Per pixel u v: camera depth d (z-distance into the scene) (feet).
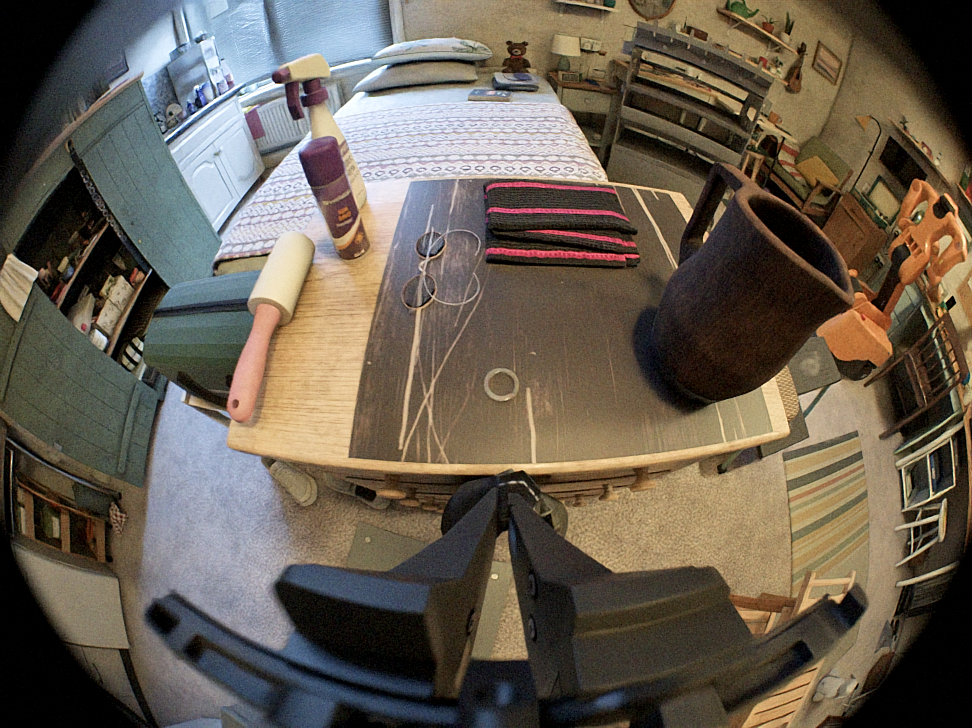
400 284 1.113
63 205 1.377
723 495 3.002
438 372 0.938
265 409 0.868
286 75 0.673
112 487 2.559
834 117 3.971
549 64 5.514
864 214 3.634
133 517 2.426
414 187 1.439
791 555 2.377
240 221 2.618
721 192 0.705
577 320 1.032
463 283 1.111
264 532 2.795
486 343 0.988
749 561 2.494
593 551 2.827
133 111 1.774
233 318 1.551
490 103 3.995
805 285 0.408
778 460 3.128
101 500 2.059
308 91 0.840
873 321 2.912
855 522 2.264
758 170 6.533
